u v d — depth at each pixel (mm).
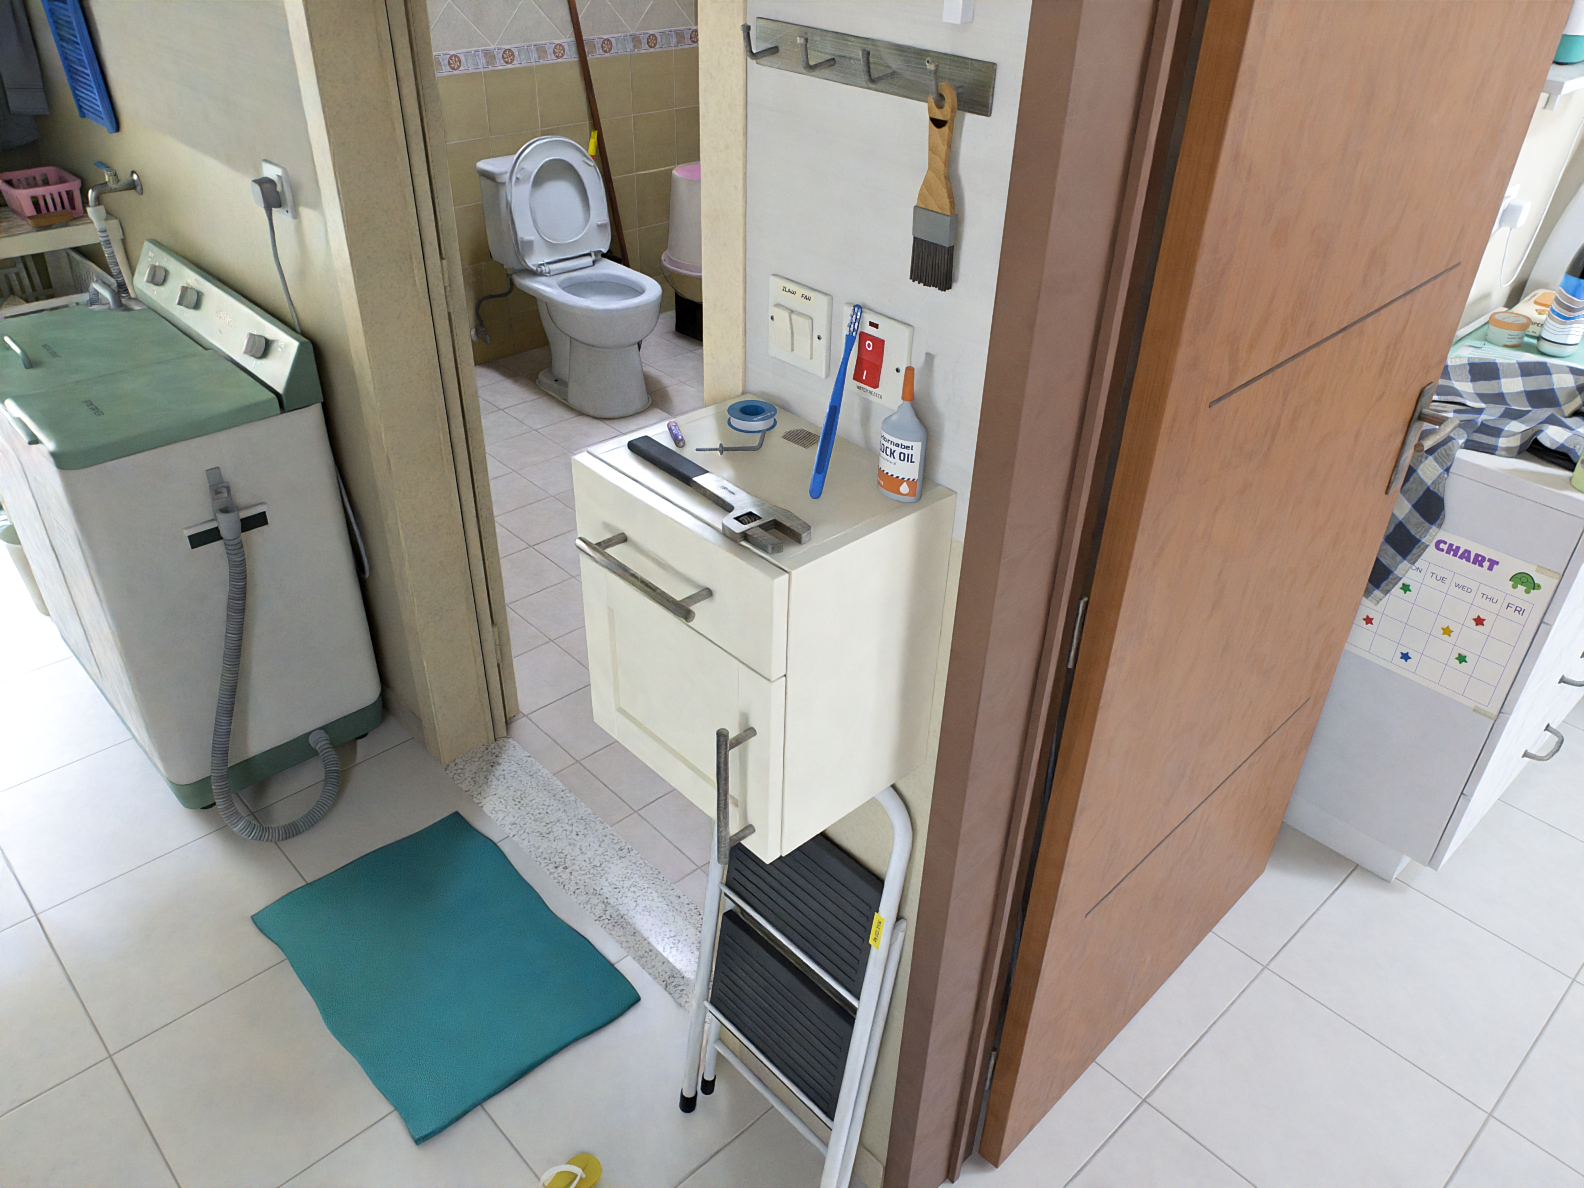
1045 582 1187
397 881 2261
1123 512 1184
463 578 2350
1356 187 1220
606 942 2164
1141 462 1147
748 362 1281
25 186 2888
